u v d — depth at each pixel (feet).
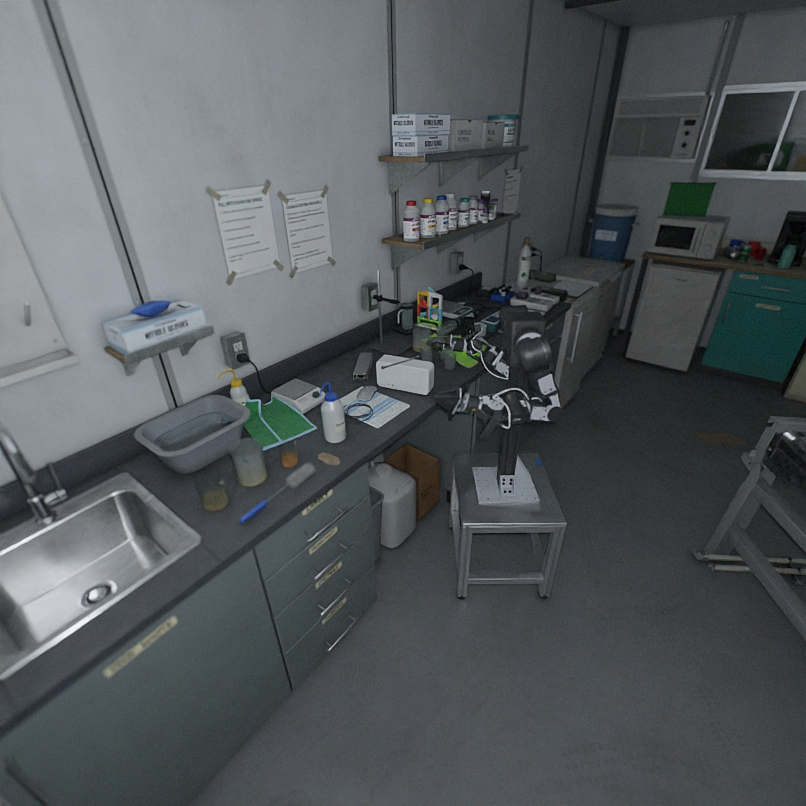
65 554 4.131
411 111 6.592
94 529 4.277
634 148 12.328
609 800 4.618
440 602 6.569
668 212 11.675
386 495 6.930
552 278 10.409
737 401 11.133
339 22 5.237
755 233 11.699
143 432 4.597
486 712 5.329
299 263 5.841
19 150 3.451
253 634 4.351
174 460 4.372
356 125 5.888
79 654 3.011
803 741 5.028
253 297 5.472
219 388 5.479
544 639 6.072
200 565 3.611
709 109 11.254
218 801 4.663
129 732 3.527
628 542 7.451
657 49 11.398
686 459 9.256
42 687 2.835
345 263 6.496
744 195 11.524
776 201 11.199
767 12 10.016
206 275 4.922
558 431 10.173
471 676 5.680
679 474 8.866
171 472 4.601
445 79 6.952
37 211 3.644
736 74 10.715
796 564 7.029
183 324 4.423
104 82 3.725
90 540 4.273
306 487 4.375
